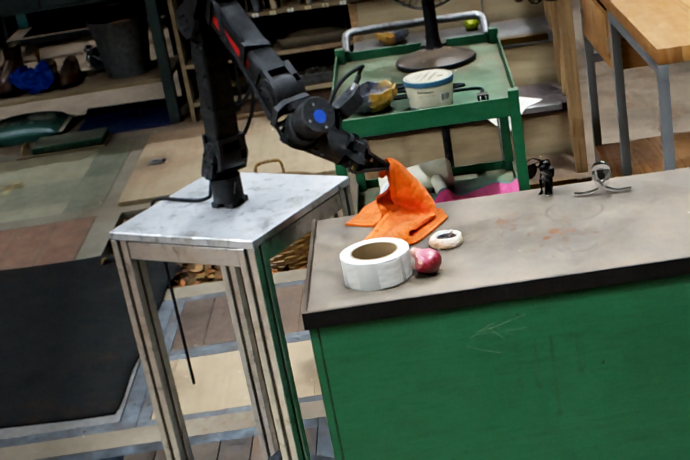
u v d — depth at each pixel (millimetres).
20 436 3962
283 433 2768
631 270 2338
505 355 2387
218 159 2684
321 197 2763
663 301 2375
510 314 2355
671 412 2469
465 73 3581
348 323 2324
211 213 2739
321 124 2416
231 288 3062
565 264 2378
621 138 3667
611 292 2358
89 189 5936
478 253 2464
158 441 3845
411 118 3249
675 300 2377
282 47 6582
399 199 2608
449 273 2398
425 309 2328
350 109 2488
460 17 3879
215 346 4357
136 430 3915
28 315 4742
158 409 2883
